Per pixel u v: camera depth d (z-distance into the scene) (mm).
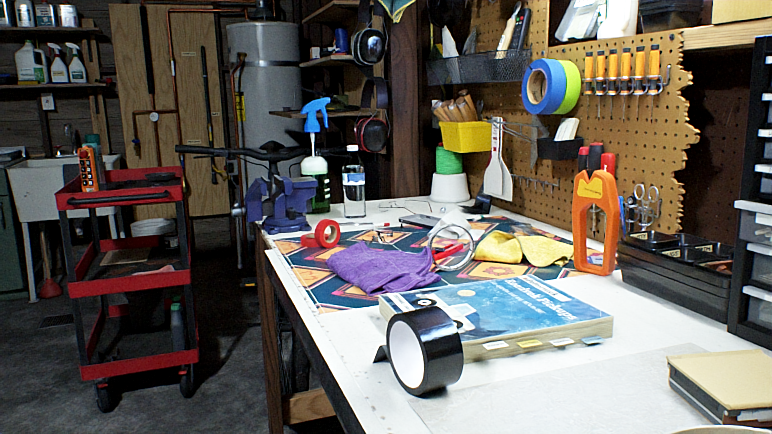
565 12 1562
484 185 1674
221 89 4459
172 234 2965
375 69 3060
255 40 3923
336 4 2888
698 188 1207
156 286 2370
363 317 929
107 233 4388
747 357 680
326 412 1973
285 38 3990
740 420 588
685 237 1075
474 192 1896
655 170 1155
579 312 842
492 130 1586
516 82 1589
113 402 2487
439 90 2571
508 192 1552
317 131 1705
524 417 630
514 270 1143
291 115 2912
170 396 2523
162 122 4351
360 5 1889
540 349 794
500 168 1564
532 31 1496
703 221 1203
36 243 4173
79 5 4137
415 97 1911
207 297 3756
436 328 662
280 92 4026
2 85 3798
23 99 4133
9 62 4066
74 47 4015
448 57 1688
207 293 3832
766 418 590
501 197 1589
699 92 1183
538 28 1470
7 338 3196
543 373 726
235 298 3722
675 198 1114
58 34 4129
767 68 749
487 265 1181
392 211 1745
